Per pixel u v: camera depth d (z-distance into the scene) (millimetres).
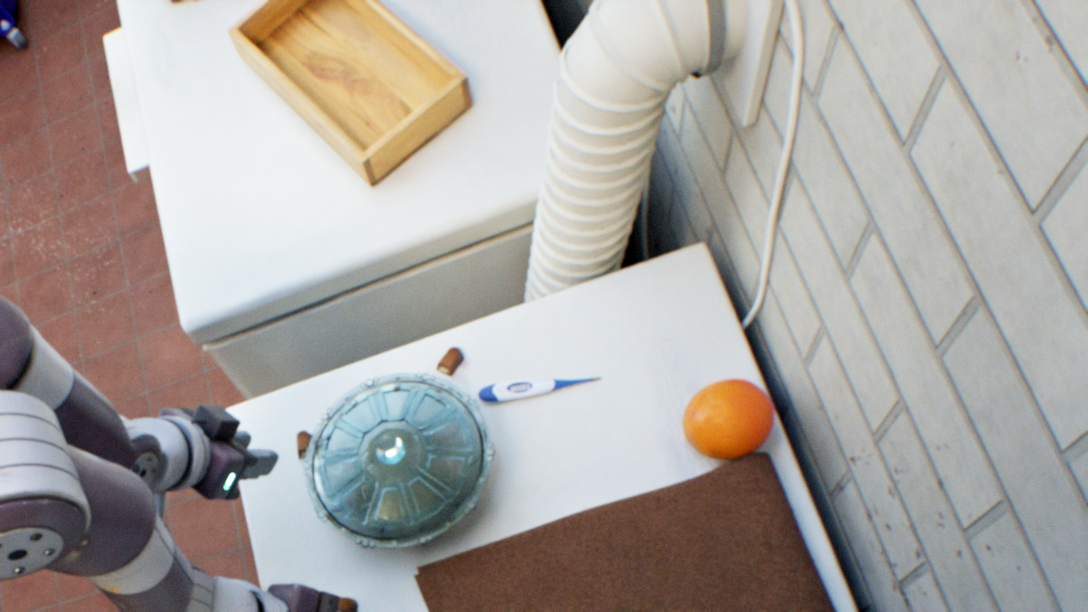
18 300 2398
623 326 974
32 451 486
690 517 887
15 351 594
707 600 868
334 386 1076
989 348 553
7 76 2604
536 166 1050
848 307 728
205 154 1219
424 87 1111
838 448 833
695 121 949
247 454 878
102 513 540
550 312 1005
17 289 2408
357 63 1153
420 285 1169
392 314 1220
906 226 606
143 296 2261
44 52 2574
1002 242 510
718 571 870
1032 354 514
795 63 679
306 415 1080
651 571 891
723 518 876
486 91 1094
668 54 744
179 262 1194
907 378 667
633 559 898
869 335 706
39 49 2584
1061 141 441
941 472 657
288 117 1186
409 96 1116
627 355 966
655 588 886
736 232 928
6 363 593
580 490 951
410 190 1099
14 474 473
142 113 1276
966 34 486
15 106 2565
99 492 537
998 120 482
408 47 1108
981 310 550
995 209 508
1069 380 488
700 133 945
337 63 1163
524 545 936
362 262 1108
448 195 1080
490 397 993
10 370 597
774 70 731
